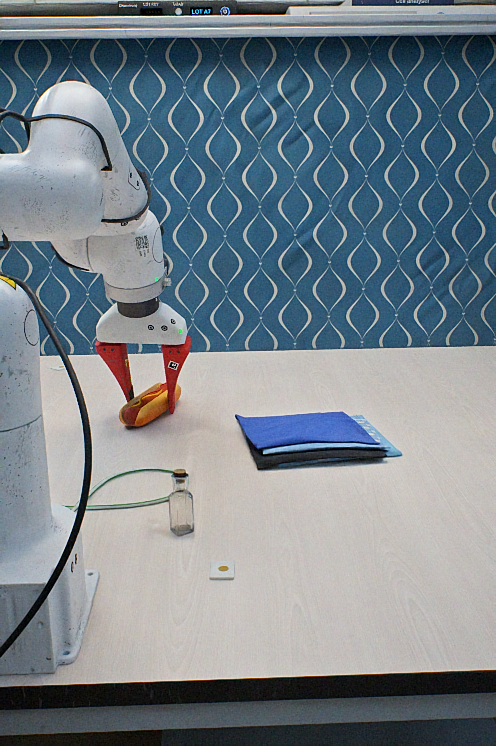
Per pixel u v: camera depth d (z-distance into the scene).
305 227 1.416
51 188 0.697
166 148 1.370
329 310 1.459
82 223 0.715
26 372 0.577
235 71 1.340
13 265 1.416
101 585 0.696
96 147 0.739
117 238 0.937
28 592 0.561
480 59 1.349
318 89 1.353
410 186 1.403
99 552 0.752
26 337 0.571
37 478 0.603
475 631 0.623
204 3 1.531
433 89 1.359
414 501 0.850
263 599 0.671
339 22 1.304
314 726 1.026
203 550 0.753
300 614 0.649
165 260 1.097
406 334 1.477
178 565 0.727
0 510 0.586
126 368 1.092
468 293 1.460
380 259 1.437
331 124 1.369
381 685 0.578
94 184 0.717
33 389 0.589
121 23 1.287
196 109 1.355
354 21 1.299
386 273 1.444
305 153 1.381
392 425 1.079
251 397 1.207
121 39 1.320
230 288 1.442
